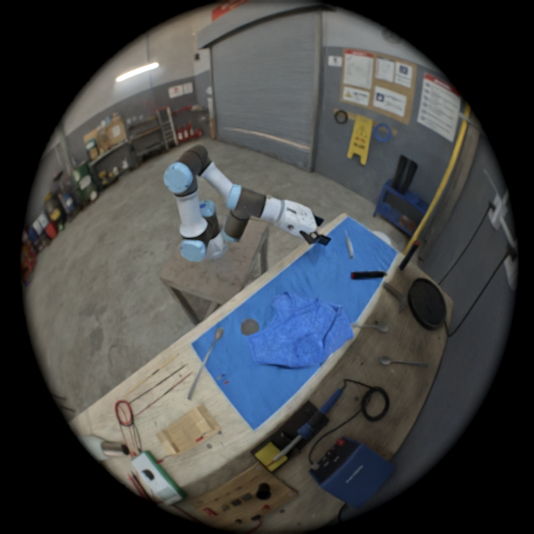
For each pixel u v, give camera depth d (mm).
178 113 3950
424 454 141
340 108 1830
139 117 3180
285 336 415
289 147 2828
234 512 154
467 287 395
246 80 2485
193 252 575
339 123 1907
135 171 3585
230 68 2491
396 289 476
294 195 2365
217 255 761
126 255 1790
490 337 165
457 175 977
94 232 2153
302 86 1934
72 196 2547
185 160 396
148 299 1451
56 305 1285
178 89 3409
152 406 311
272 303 476
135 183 3066
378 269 550
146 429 269
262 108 2709
